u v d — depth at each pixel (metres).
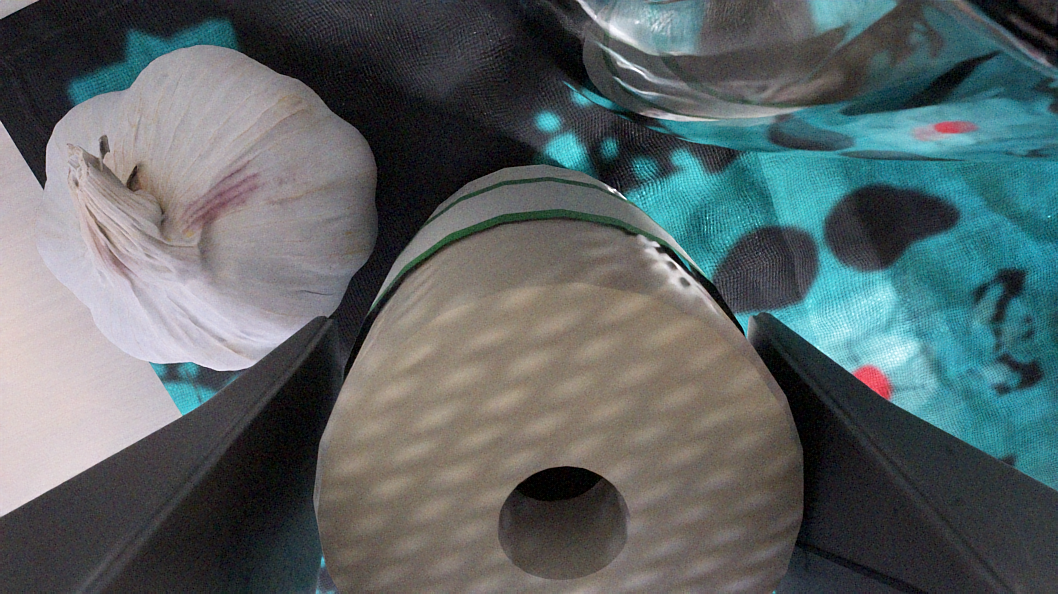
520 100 0.138
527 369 0.073
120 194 0.092
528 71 0.137
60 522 0.058
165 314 0.106
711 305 0.082
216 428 0.072
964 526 0.057
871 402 0.076
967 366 0.159
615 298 0.072
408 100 0.138
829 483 0.077
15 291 0.146
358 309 0.149
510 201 0.104
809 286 0.152
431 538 0.078
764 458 0.077
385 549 0.078
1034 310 0.156
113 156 0.100
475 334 0.072
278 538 0.082
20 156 0.139
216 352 0.115
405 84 0.137
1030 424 0.164
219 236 0.102
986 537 0.055
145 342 0.111
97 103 0.111
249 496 0.075
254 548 0.076
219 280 0.103
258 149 0.105
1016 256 0.152
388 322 0.079
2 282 0.146
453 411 0.074
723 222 0.147
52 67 0.133
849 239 0.149
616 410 0.075
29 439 0.156
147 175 0.099
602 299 0.072
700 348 0.073
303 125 0.110
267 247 0.106
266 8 0.132
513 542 0.083
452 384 0.073
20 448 0.157
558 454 0.076
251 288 0.106
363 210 0.118
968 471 0.064
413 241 0.114
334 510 0.077
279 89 0.110
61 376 0.152
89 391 0.154
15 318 0.148
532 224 0.092
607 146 0.142
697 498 0.078
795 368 0.086
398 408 0.074
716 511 0.079
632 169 0.143
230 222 0.102
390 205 0.143
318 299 0.116
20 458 0.157
